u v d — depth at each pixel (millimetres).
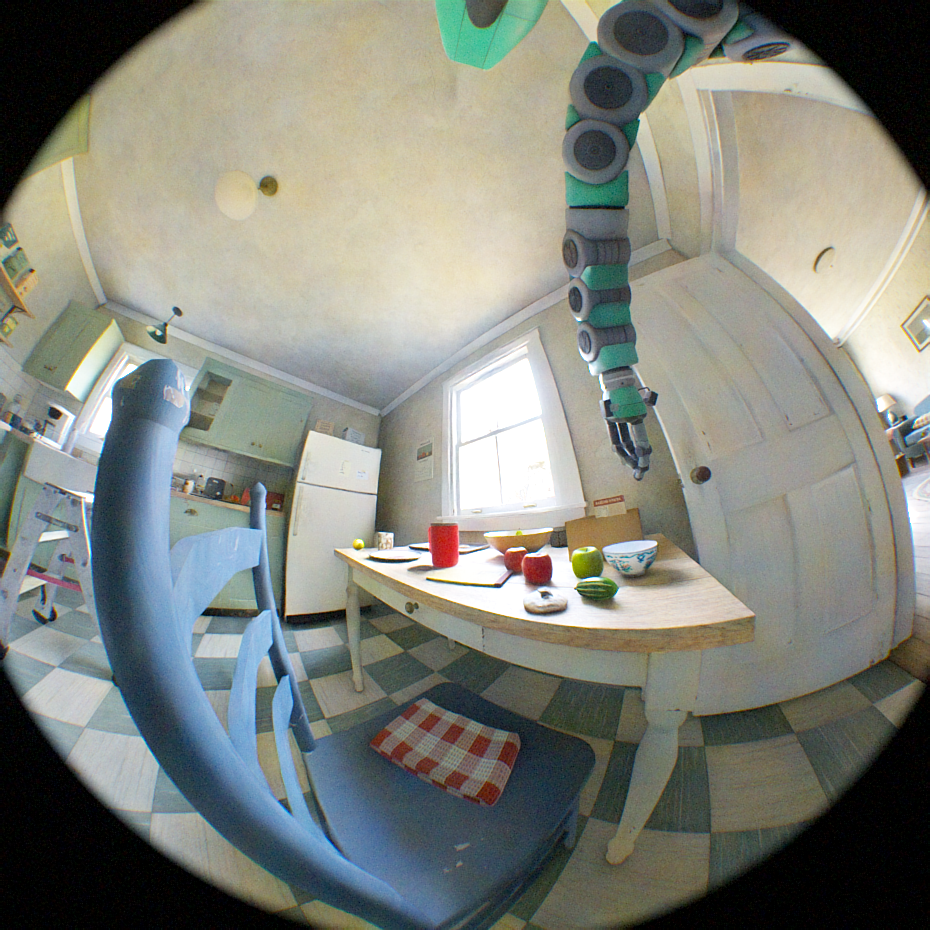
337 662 677
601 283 224
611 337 263
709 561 371
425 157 528
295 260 908
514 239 998
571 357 1184
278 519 1205
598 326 260
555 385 1196
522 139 438
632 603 201
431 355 2004
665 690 95
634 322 761
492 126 384
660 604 170
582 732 275
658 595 194
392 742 129
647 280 730
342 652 779
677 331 613
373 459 1943
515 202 776
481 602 307
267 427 1499
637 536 414
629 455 302
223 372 1203
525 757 113
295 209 609
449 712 211
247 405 1376
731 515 371
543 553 430
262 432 1451
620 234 167
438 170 602
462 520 1378
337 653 757
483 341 1816
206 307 897
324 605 1134
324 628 995
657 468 727
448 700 267
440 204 786
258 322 1254
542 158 521
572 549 527
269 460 1452
